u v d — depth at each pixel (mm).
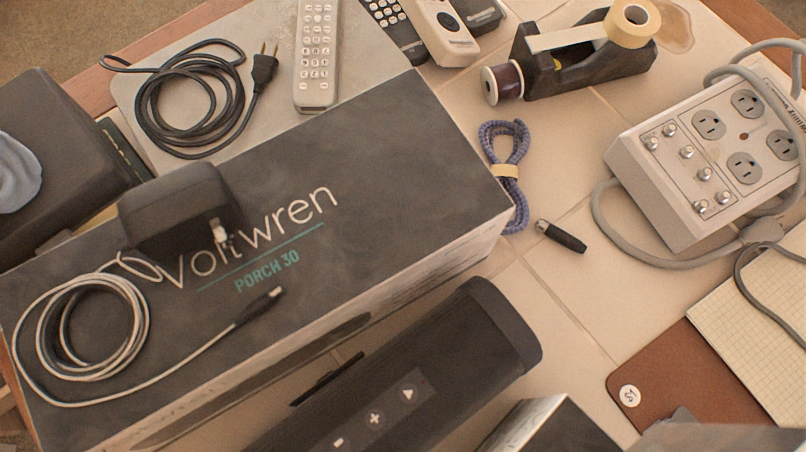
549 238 523
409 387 383
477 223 379
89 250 370
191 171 338
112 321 353
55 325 352
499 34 609
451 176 392
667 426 313
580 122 569
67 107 443
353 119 408
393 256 370
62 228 432
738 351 477
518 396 471
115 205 458
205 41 540
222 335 346
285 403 468
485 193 387
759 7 627
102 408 334
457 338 399
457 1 600
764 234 500
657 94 582
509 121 556
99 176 421
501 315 404
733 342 480
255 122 509
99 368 342
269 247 372
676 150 489
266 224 378
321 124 406
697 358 480
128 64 554
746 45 607
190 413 388
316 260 369
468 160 396
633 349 486
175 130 499
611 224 529
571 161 553
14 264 423
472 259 474
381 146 400
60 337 349
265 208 382
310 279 364
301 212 381
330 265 368
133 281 363
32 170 405
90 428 329
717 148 490
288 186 388
